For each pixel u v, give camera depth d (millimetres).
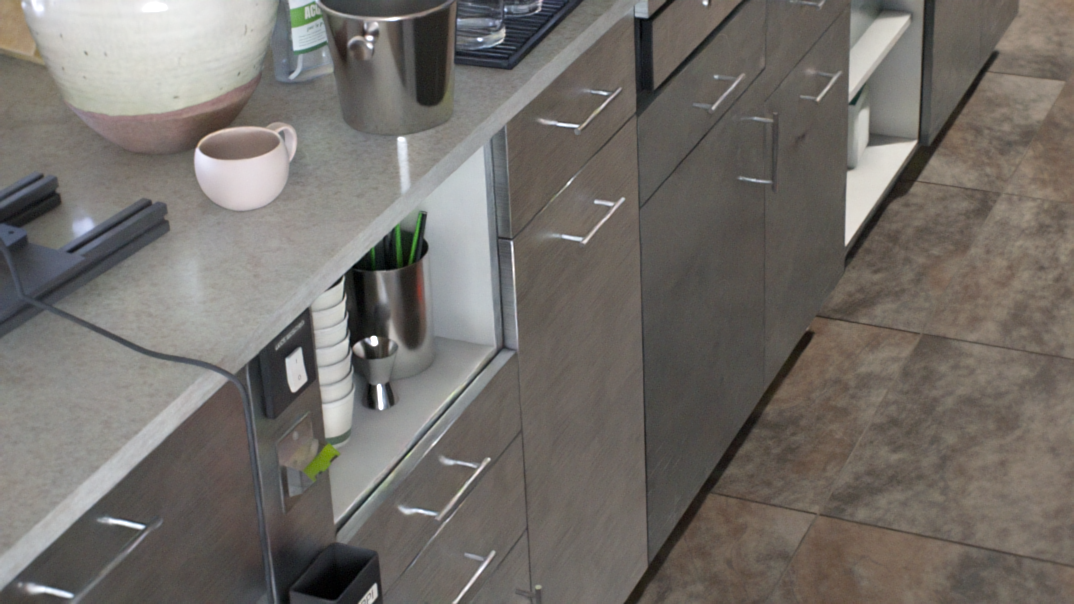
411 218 2470
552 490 2689
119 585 1807
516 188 2439
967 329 3847
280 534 2053
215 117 2182
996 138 4551
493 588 2562
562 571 2766
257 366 1962
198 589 1927
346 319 2267
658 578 3228
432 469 2349
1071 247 4105
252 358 1952
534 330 2554
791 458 3501
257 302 1928
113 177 2174
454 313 2507
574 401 2711
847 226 3960
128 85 2116
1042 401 3624
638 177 2802
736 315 3283
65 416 1769
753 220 3287
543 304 2567
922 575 3208
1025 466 3453
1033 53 4948
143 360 1845
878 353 3785
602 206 2695
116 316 1916
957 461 3474
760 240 3336
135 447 1740
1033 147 4504
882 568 3228
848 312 3918
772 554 3270
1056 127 4587
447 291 2497
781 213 3418
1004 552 3254
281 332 1974
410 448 2337
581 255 2655
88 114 2165
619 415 2872
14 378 1827
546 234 2542
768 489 3425
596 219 2683
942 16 4219
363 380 2448
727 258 3197
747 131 3190
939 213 4253
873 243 4152
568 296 2637
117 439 1734
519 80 2352
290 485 2036
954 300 3942
